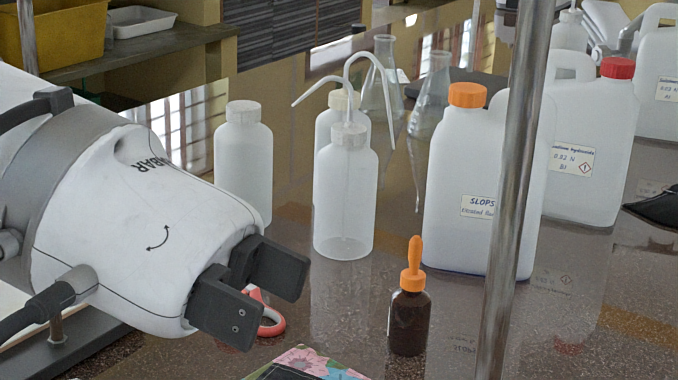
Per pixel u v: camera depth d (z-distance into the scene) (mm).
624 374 899
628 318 998
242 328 308
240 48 4240
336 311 982
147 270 301
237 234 333
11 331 274
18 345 860
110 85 4454
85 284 299
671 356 933
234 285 340
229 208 328
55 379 849
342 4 4889
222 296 307
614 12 2204
